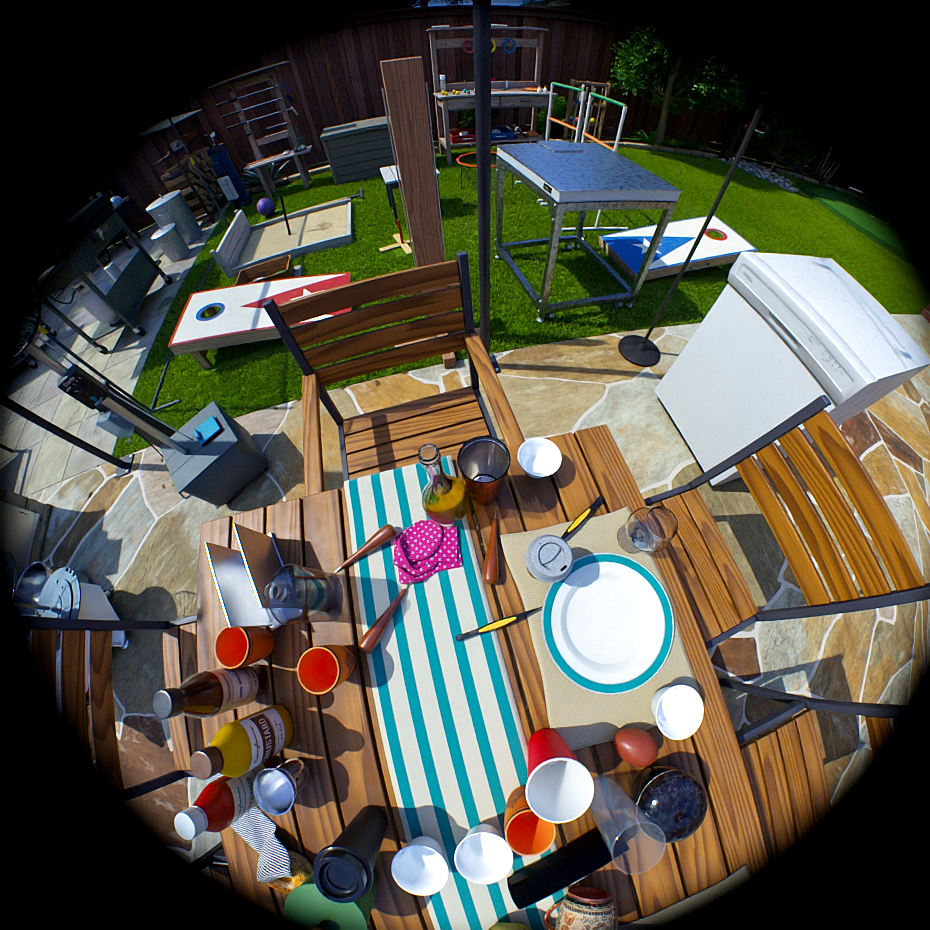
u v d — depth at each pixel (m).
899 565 0.417
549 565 0.451
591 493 0.621
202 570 0.560
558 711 0.457
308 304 0.716
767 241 2.598
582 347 1.796
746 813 0.357
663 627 0.493
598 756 0.427
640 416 1.580
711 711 0.442
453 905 0.323
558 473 0.641
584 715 0.453
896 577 0.423
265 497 1.422
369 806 0.393
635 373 1.708
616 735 0.413
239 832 0.356
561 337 1.820
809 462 0.590
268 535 0.585
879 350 0.649
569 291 2.033
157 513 1.389
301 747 0.433
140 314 2.237
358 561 0.569
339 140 2.695
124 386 1.823
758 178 3.790
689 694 0.418
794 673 1.024
